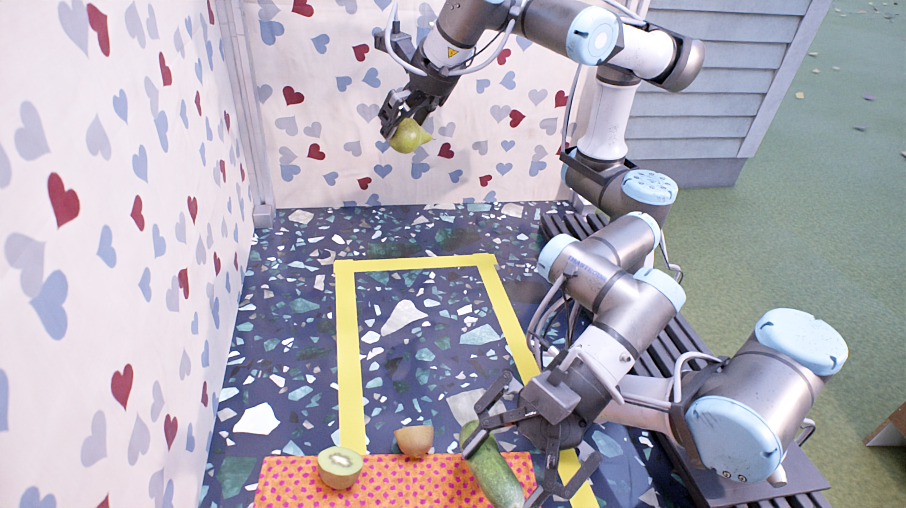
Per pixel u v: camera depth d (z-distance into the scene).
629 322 0.534
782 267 2.352
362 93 1.002
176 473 0.540
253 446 0.670
